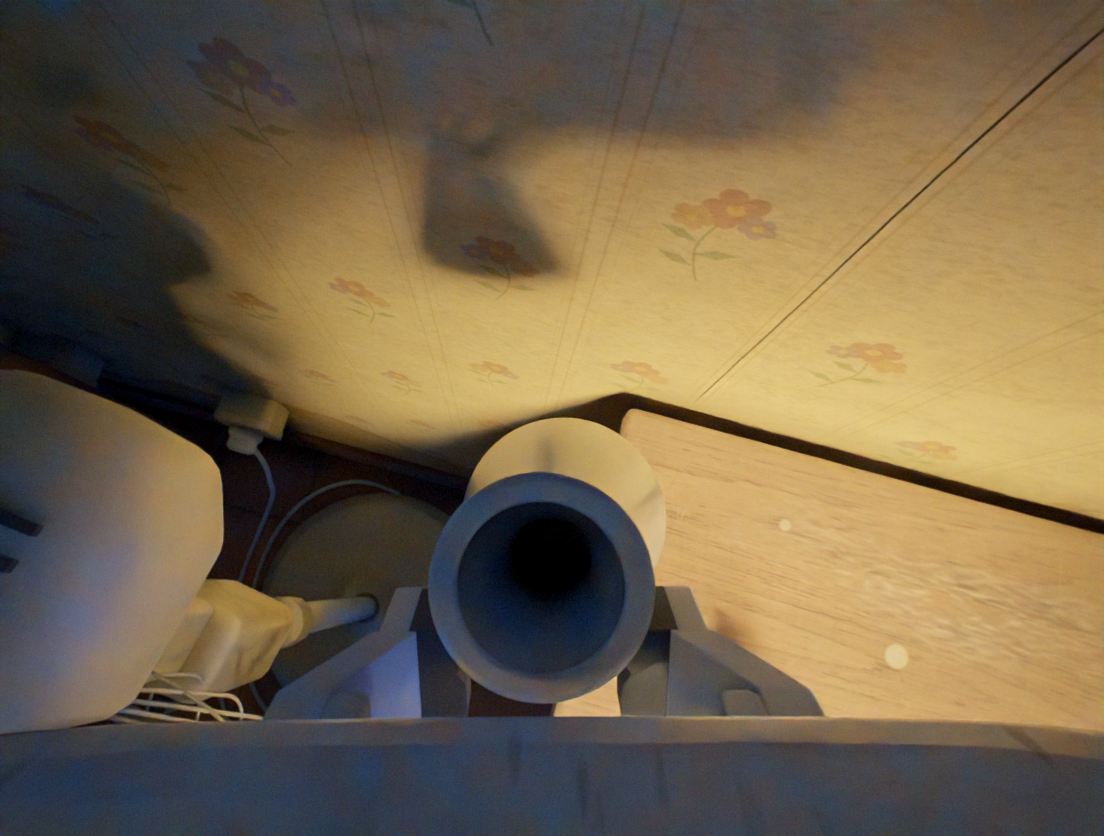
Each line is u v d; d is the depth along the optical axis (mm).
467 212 294
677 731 84
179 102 275
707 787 76
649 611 107
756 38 175
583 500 108
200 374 831
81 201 403
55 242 490
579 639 117
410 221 315
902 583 437
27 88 303
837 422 418
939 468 450
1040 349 282
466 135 244
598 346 399
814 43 173
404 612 125
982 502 497
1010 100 177
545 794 75
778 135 205
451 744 82
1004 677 430
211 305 534
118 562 245
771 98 192
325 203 321
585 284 328
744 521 439
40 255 530
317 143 275
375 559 1120
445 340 463
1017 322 267
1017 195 205
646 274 303
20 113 325
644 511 195
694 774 78
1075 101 175
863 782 77
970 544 445
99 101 293
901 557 440
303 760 80
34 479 232
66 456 239
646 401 474
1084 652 436
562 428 215
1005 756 81
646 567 107
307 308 478
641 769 78
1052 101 176
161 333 674
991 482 451
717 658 111
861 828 72
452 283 369
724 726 86
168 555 260
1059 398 318
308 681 106
